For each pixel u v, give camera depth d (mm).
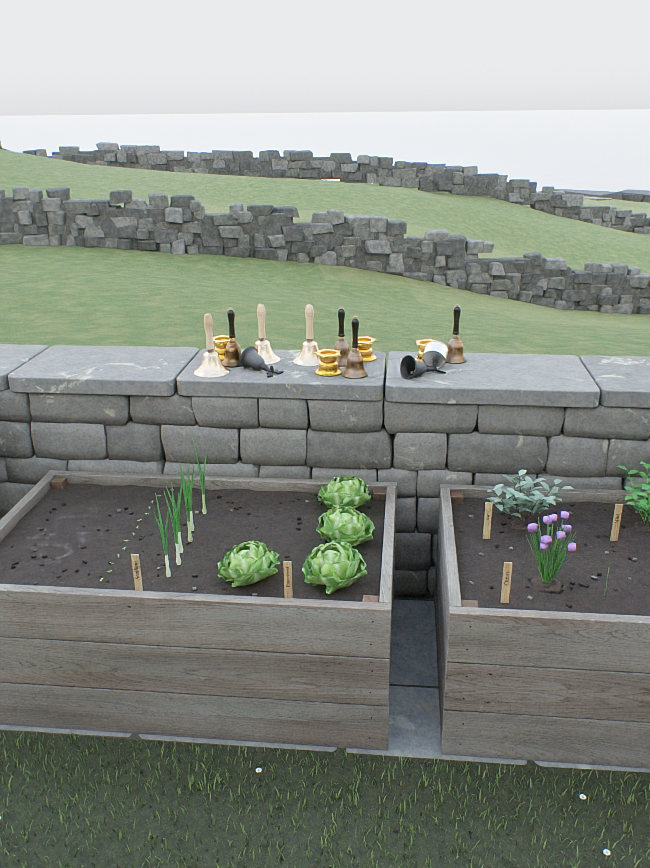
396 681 2554
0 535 2512
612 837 2003
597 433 2673
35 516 2670
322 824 2048
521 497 2496
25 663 2286
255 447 2825
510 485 2781
